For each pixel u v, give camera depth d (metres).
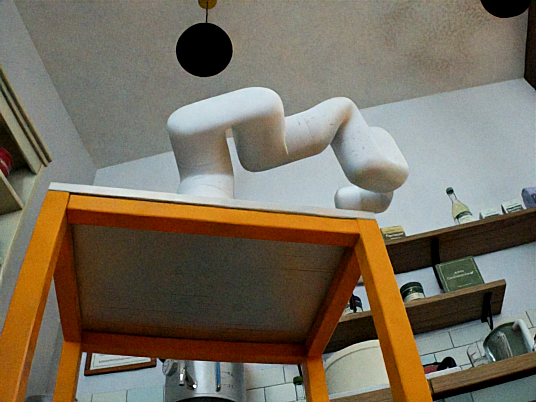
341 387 1.159
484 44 2.753
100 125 2.916
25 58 2.421
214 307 0.762
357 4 2.561
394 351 0.514
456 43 2.742
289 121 0.939
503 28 2.689
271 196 2.598
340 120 0.970
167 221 0.603
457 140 2.615
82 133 2.939
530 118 2.624
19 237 2.093
